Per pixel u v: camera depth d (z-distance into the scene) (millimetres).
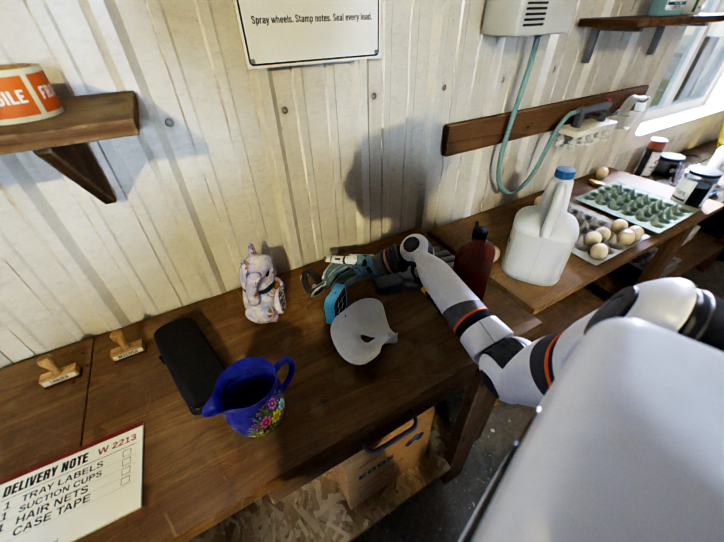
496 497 107
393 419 682
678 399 107
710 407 104
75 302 714
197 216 745
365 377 656
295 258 924
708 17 1008
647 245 1048
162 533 465
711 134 2030
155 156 628
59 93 532
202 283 841
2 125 391
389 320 775
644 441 96
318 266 942
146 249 729
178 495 501
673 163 1578
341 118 793
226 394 555
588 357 127
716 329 183
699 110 1826
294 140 764
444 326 757
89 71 536
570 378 122
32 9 471
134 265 734
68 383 656
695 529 80
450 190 1124
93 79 543
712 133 2026
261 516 1069
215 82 629
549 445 100
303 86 711
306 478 623
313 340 731
